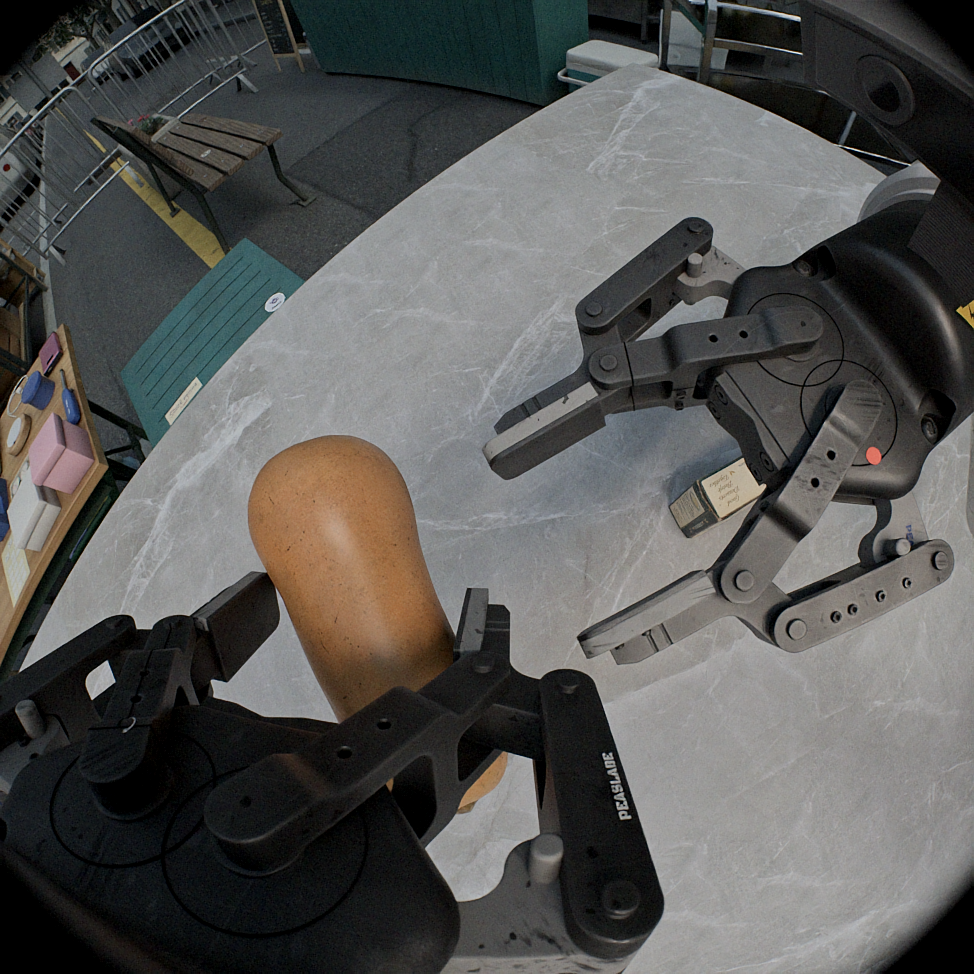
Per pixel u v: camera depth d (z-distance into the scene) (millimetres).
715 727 308
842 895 219
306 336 504
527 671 351
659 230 471
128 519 474
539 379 432
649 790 301
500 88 1747
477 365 448
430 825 70
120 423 894
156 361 763
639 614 103
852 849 236
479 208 527
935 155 50
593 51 1370
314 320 510
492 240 503
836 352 99
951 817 211
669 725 316
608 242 475
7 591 524
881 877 213
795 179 475
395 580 123
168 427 697
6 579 533
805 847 250
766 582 94
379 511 129
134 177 2428
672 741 311
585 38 1490
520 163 550
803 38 58
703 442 385
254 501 125
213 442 481
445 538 398
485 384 440
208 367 721
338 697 113
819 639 86
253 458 462
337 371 477
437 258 508
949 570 76
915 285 73
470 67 1715
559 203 509
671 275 123
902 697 274
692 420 393
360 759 57
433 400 444
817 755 279
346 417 456
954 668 266
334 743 60
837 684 295
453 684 84
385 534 127
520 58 1501
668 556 361
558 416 122
